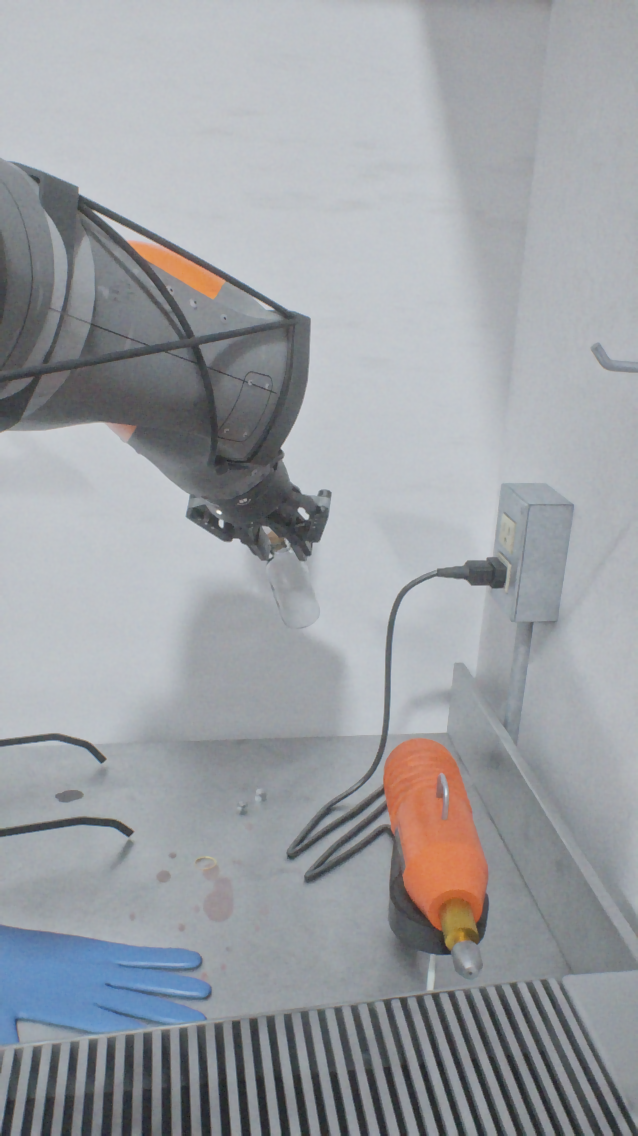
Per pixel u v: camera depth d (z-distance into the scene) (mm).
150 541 1052
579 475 868
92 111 895
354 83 917
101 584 1062
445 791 693
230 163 928
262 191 940
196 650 1106
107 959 775
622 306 782
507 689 1057
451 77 926
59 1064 447
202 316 560
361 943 811
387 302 995
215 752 1078
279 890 868
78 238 486
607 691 816
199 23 881
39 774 1022
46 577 1051
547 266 935
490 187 967
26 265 444
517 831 910
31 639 1074
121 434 664
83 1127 456
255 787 1018
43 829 877
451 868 657
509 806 931
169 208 935
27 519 1025
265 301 607
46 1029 713
